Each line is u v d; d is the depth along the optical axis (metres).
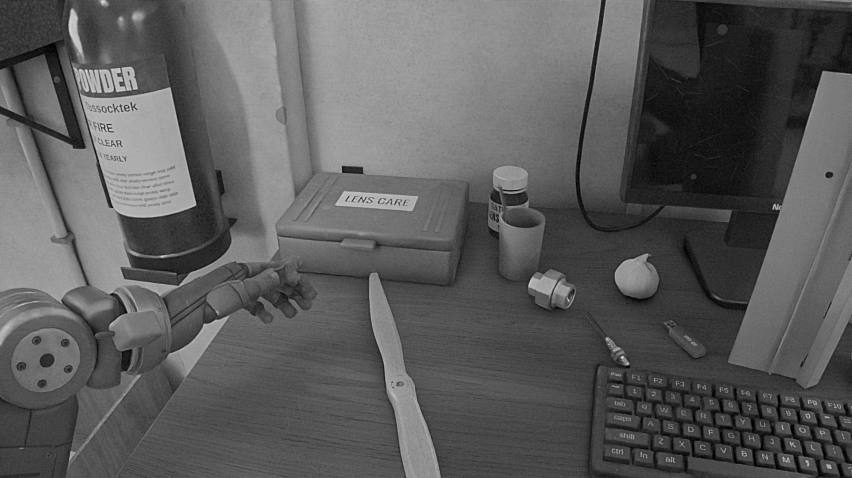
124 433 1.065
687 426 0.474
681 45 0.563
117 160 0.681
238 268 0.459
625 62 0.746
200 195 0.748
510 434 0.504
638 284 0.644
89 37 0.601
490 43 0.769
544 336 0.616
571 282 0.699
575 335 0.615
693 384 0.513
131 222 0.730
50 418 0.344
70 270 1.129
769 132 0.587
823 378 0.541
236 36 0.748
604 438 0.475
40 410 0.339
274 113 0.797
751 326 0.538
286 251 0.715
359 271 0.709
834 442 0.452
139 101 0.646
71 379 0.345
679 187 0.633
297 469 0.475
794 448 0.446
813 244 0.475
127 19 0.601
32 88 0.946
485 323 0.637
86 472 0.960
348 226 0.692
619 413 0.491
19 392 0.321
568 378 0.561
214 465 0.478
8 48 0.762
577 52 0.753
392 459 0.484
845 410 0.479
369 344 0.611
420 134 0.859
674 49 0.566
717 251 0.728
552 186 0.861
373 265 0.701
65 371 0.340
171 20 0.639
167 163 0.696
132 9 0.602
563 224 0.819
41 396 0.332
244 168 0.854
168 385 1.211
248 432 0.510
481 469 0.473
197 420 0.521
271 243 0.917
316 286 0.703
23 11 0.778
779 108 0.574
